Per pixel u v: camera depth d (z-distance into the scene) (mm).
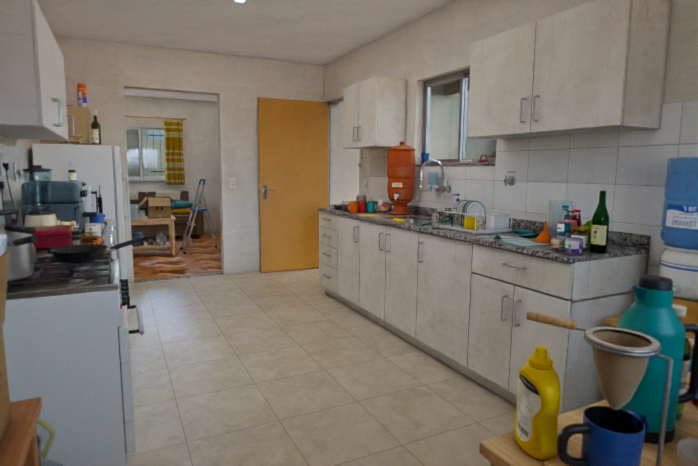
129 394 1689
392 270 3434
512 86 2651
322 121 5689
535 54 2494
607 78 2136
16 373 1521
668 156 2209
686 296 1943
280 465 1970
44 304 1534
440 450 2085
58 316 1556
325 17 3950
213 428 2247
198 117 8836
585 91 2240
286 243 5691
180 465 1962
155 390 2627
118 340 1653
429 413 2405
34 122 2011
